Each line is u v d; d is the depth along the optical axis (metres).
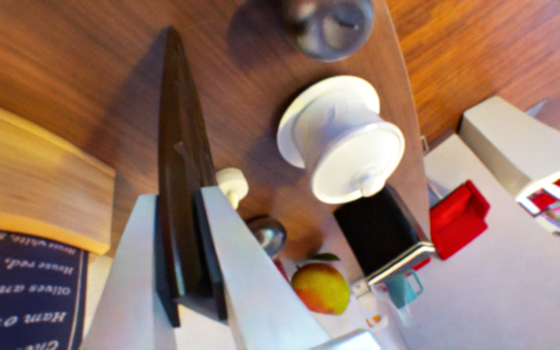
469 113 1.919
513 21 1.332
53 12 0.113
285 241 0.334
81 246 0.151
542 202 3.228
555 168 1.434
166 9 0.136
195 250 0.052
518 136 1.645
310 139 0.215
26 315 0.108
